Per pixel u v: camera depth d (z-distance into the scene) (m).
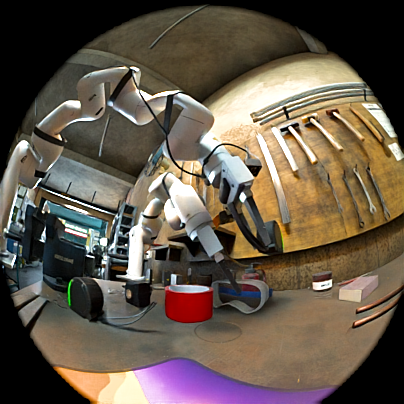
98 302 0.121
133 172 3.329
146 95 0.183
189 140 0.222
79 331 0.057
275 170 0.467
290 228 0.400
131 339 0.098
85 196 4.208
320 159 0.335
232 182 0.203
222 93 1.208
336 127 0.253
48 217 0.134
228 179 0.214
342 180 0.260
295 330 0.106
